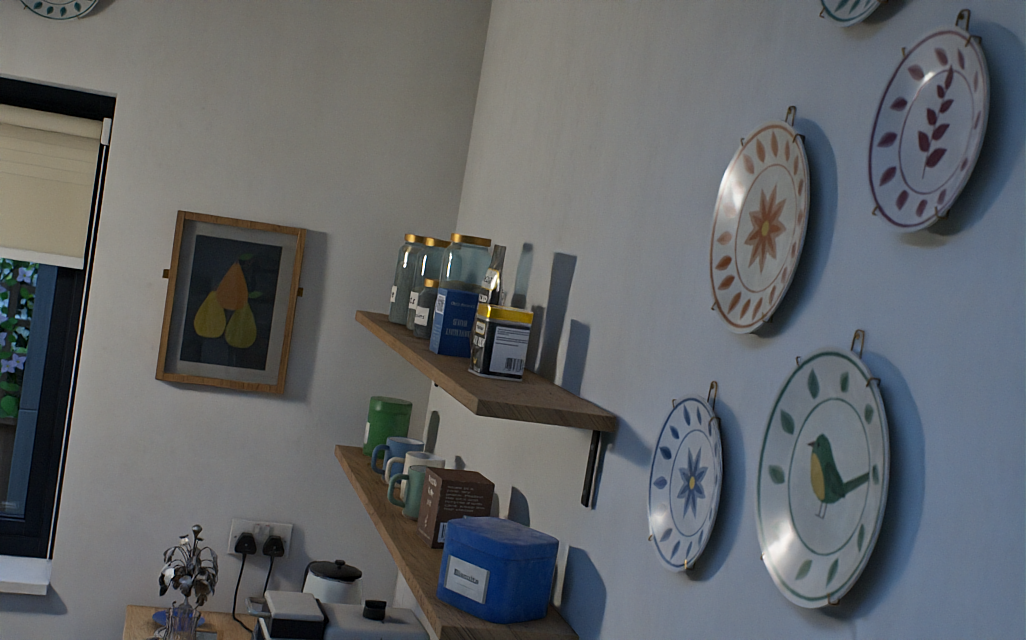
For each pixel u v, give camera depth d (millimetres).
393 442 2754
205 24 3001
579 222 2228
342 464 2980
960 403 1110
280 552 3143
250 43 3031
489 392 1928
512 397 1913
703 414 1577
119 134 2980
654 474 1693
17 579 3022
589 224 2173
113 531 3074
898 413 1200
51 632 3063
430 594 1999
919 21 1259
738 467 1505
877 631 1183
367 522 3227
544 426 2260
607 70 2195
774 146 1496
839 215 1358
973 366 1100
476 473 2379
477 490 2299
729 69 1693
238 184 3059
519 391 2002
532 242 2502
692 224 1740
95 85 2956
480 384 2010
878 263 1270
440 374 2096
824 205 1393
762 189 1524
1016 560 1012
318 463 3180
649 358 1824
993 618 1029
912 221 1185
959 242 1144
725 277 1575
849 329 1306
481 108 3109
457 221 3194
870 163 1268
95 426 3037
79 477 3041
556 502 2137
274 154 3072
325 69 3081
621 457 1876
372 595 3250
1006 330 1064
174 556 3116
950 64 1176
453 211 3196
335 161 3110
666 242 1823
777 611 1368
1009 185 1087
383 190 3147
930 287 1178
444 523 2284
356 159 3122
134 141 2990
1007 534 1027
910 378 1189
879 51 1326
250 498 3147
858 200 1324
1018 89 1093
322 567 2877
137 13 2961
